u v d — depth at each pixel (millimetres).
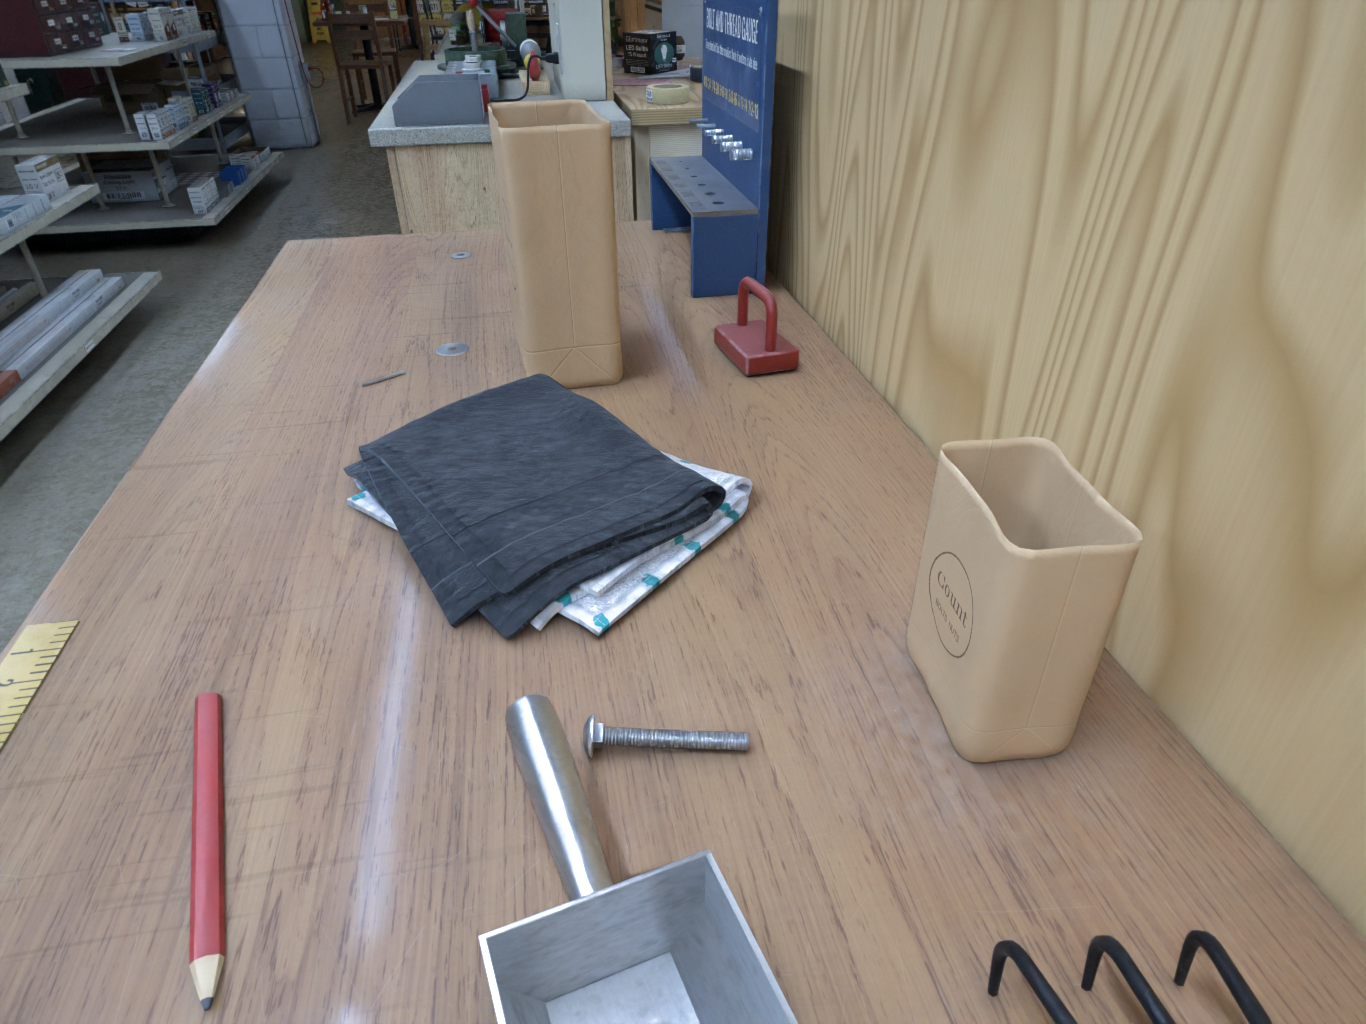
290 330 896
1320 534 352
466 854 373
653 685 459
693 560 553
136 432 2631
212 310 3531
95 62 3785
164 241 4375
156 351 3169
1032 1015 315
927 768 411
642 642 487
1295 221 348
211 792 394
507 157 652
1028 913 349
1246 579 393
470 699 451
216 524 591
